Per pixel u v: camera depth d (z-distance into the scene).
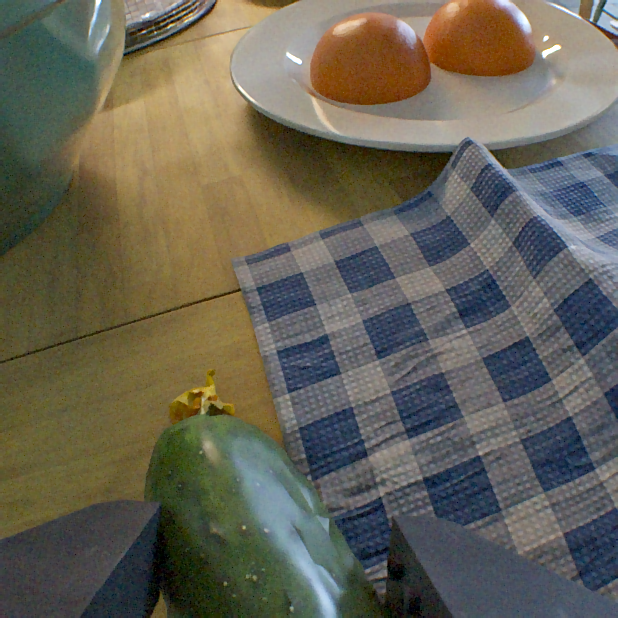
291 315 0.213
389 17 0.300
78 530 0.102
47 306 0.234
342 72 0.294
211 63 0.380
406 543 0.112
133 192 0.283
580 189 0.247
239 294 0.227
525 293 0.197
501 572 0.096
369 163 0.279
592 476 0.159
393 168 0.274
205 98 0.344
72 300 0.234
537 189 0.248
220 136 0.310
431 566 0.098
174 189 0.280
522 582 0.091
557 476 0.161
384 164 0.277
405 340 0.200
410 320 0.206
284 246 0.240
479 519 0.156
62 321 0.227
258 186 0.274
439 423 0.177
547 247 0.191
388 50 0.286
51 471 0.181
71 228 0.268
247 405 0.192
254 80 0.308
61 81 0.194
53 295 0.238
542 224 0.196
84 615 0.072
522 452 0.168
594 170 0.257
